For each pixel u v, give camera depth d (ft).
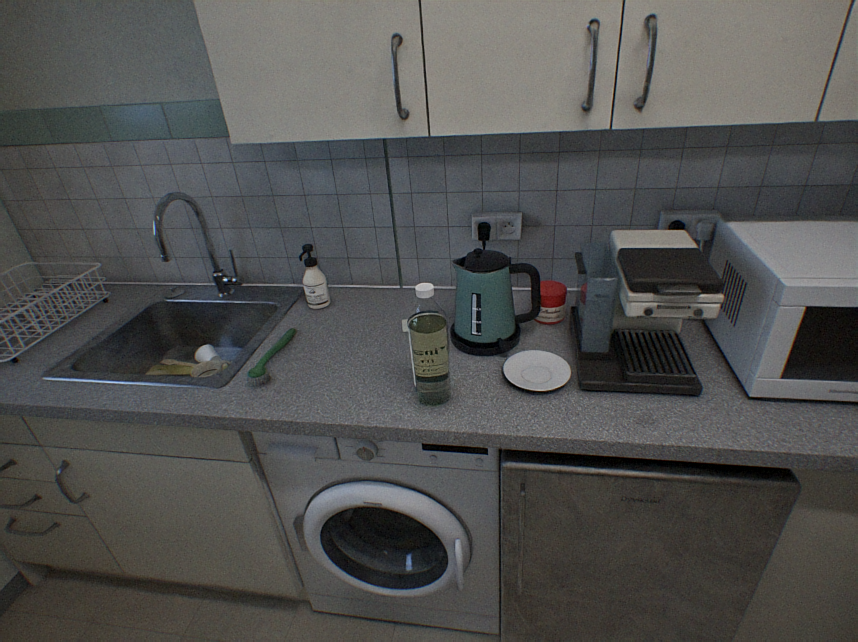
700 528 3.210
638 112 2.935
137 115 4.558
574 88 2.923
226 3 2.981
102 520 4.691
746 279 3.305
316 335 4.342
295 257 5.051
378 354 4.022
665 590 3.594
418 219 4.629
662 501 3.139
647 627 3.864
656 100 2.888
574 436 3.091
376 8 2.871
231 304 5.022
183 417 3.546
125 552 4.934
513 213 4.408
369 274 5.018
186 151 4.643
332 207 4.703
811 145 3.811
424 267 4.878
